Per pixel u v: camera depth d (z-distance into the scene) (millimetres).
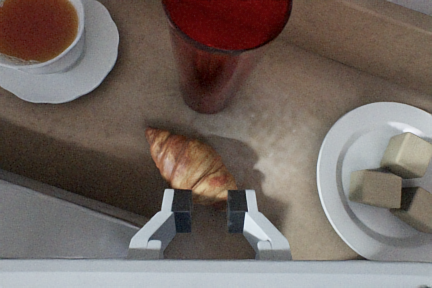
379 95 362
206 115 337
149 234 129
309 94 354
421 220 295
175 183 283
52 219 217
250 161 330
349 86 361
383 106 340
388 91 365
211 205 297
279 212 320
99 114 327
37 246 212
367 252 301
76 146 317
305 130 344
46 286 102
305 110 349
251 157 331
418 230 317
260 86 351
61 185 306
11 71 316
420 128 341
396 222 321
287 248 123
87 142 319
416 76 341
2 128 314
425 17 284
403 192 319
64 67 301
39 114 321
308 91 355
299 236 316
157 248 123
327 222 322
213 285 103
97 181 310
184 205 144
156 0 365
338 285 103
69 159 313
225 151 330
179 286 102
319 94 355
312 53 367
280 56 362
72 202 224
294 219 320
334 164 322
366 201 297
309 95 354
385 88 365
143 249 123
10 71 316
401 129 344
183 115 335
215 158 294
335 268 108
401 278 105
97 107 328
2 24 286
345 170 330
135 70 342
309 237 317
